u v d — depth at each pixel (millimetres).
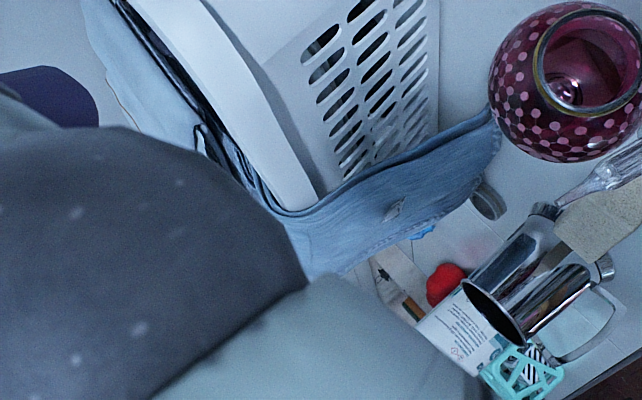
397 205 586
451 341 891
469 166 588
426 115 688
